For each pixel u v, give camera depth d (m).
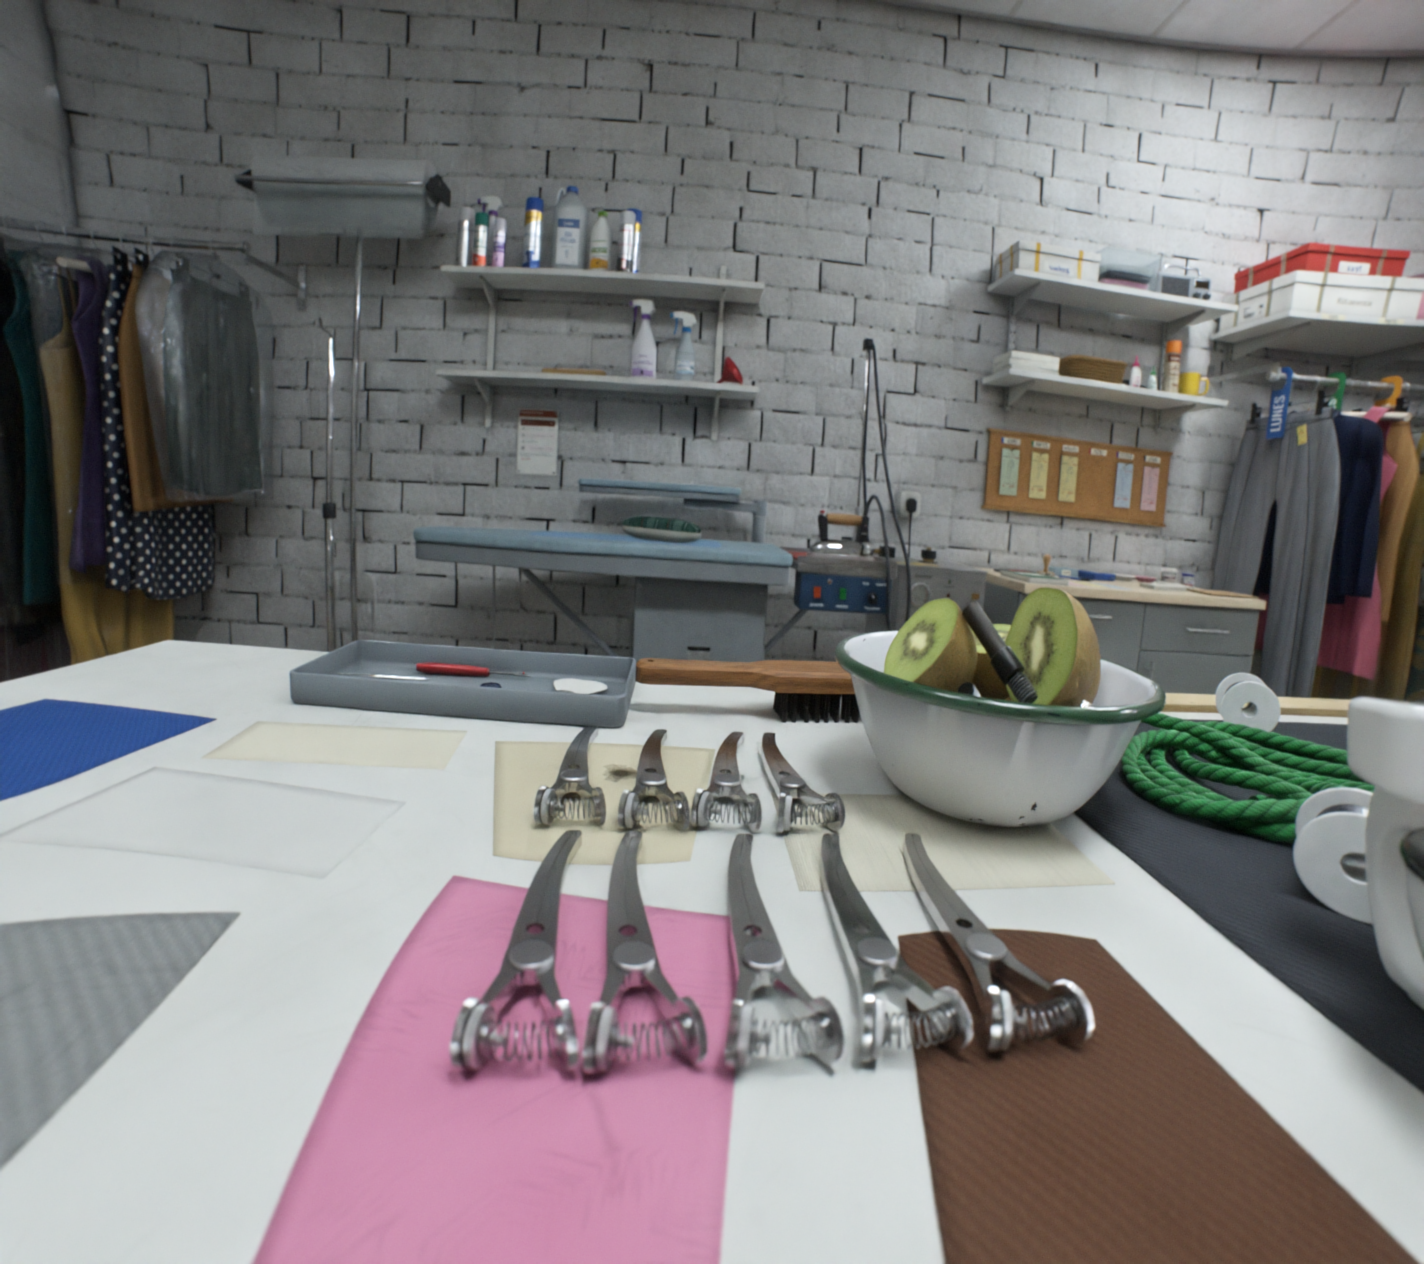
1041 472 2.520
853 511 2.522
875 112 2.332
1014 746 0.307
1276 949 0.243
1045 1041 0.196
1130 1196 0.149
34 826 0.271
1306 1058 0.195
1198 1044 0.196
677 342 2.409
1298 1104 0.179
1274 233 2.463
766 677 0.504
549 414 2.410
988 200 2.394
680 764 0.413
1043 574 2.372
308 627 2.468
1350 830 0.267
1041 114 2.360
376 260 2.306
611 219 2.337
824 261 2.417
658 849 0.309
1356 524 2.040
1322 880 0.274
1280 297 2.197
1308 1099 0.181
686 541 2.010
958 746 0.320
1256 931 0.254
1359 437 2.031
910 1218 0.143
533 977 0.204
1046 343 2.476
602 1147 0.156
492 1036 0.174
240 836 0.277
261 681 0.496
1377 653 2.115
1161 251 2.450
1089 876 0.297
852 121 2.332
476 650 0.566
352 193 2.000
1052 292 2.329
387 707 0.456
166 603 2.236
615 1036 0.176
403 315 2.338
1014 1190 0.149
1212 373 2.520
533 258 2.185
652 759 0.396
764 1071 0.184
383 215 2.285
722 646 2.058
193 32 2.171
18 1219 0.135
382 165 1.978
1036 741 0.303
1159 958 0.239
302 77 2.207
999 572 2.402
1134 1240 0.140
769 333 2.422
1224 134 2.404
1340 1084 0.187
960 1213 0.143
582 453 2.442
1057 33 2.322
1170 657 2.151
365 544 2.438
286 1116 0.155
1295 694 2.159
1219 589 2.501
